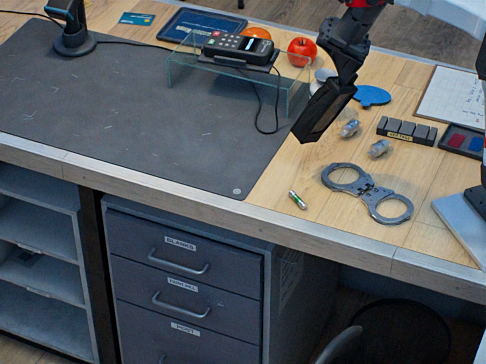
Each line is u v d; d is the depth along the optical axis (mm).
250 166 2212
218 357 2473
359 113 2359
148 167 2211
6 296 2922
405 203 2126
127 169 2210
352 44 1968
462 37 4102
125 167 2213
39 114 2355
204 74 2472
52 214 2626
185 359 2535
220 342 2432
